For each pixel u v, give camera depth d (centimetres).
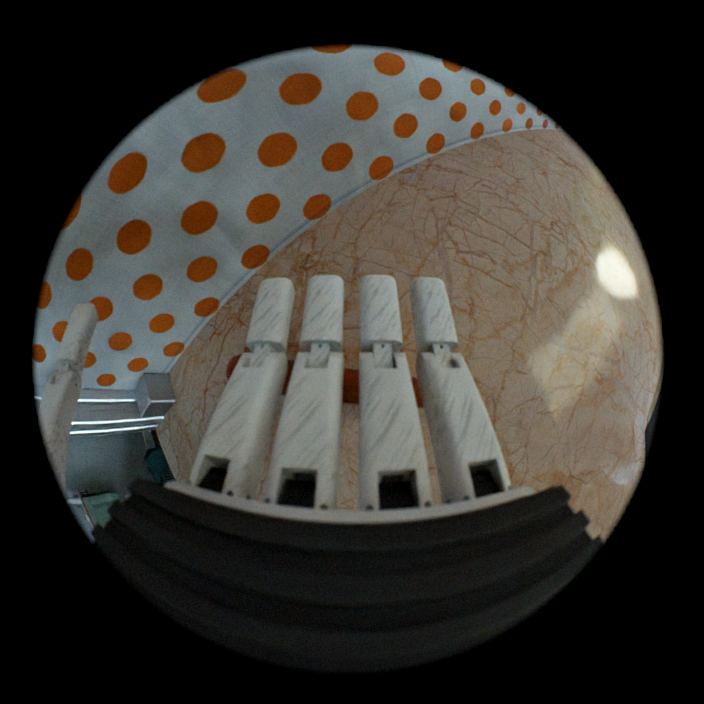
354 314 15.5
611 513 6.3
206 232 11.9
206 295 16.8
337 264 16.2
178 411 20.4
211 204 10.3
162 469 110.1
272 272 17.8
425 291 7.8
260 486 16.6
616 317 9.1
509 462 11.7
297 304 16.8
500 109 8.3
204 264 14.1
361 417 5.5
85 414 11.0
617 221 7.6
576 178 9.4
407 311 14.5
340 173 13.4
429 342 7.2
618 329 9.0
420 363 7.3
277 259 17.8
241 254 15.6
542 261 11.7
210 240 12.7
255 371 6.5
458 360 6.7
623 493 6.1
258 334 7.4
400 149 13.0
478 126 11.3
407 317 14.5
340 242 16.3
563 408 10.7
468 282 13.4
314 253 16.8
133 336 13.9
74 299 6.7
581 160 8.1
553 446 10.7
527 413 11.6
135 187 5.6
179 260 12.2
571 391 10.6
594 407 9.7
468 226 13.6
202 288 15.9
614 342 9.2
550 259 11.5
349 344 15.4
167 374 21.2
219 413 5.3
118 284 9.5
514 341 12.3
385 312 7.5
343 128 9.6
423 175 14.8
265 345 7.5
